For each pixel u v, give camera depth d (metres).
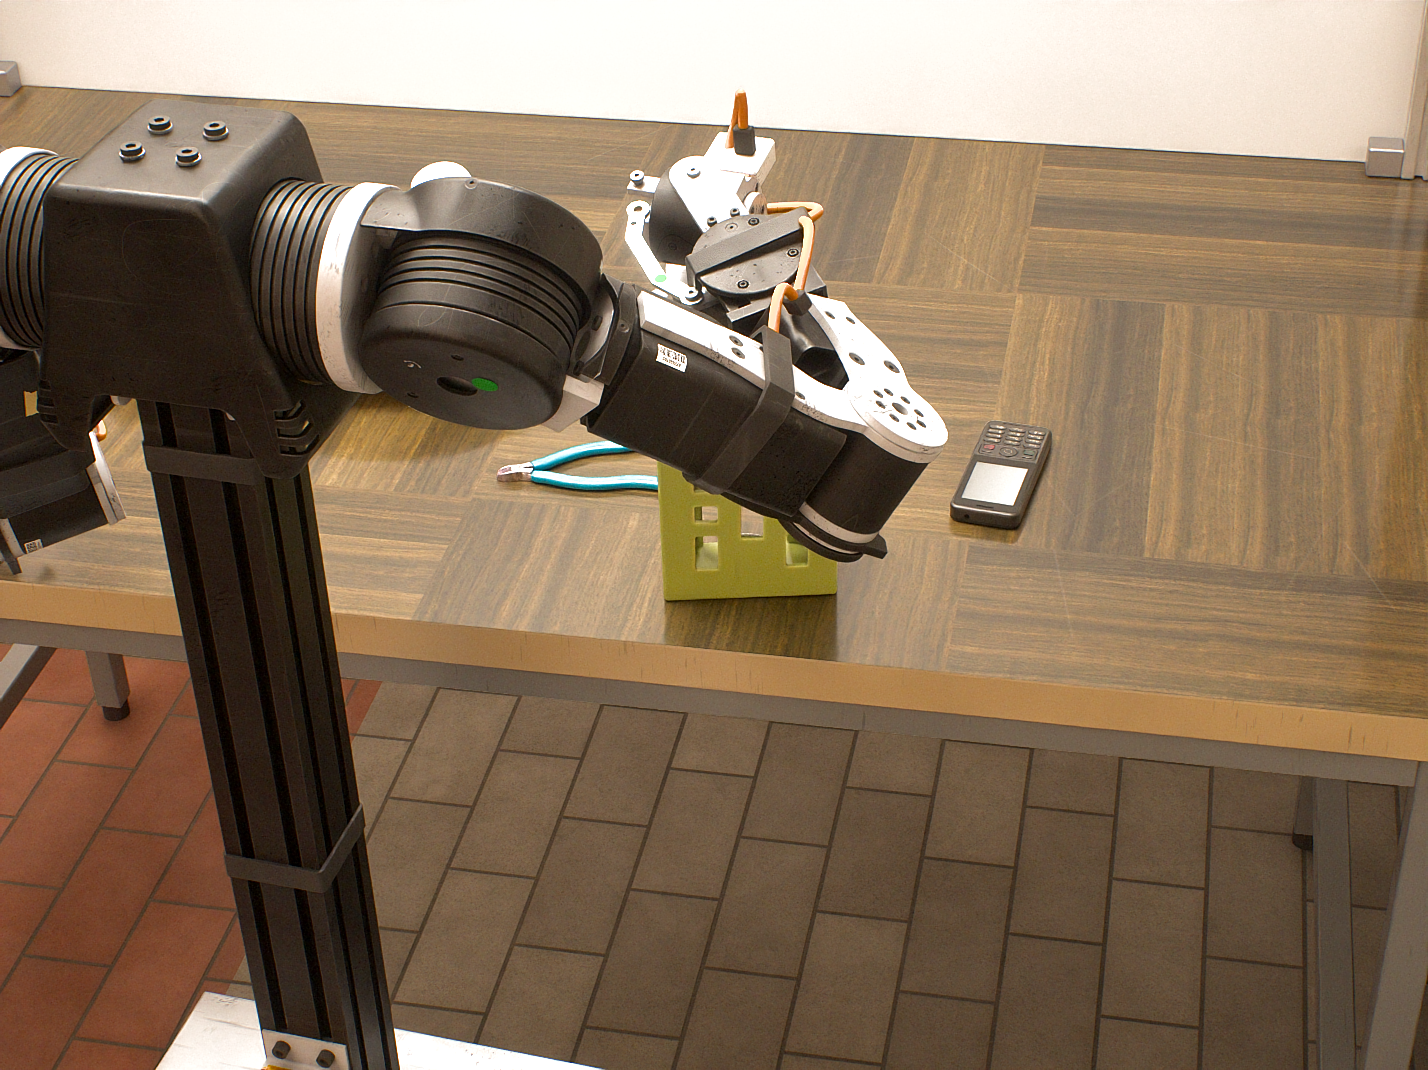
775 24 2.152
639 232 1.332
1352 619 1.562
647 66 2.201
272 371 1.148
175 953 2.447
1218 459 1.726
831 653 1.549
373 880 2.529
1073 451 1.740
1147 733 1.537
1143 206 2.059
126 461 1.768
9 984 2.417
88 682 2.828
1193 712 1.508
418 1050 1.691
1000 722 1.556
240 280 1.125
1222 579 1.603
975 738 1.568
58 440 1.209
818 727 2.718
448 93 2.258
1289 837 2.541
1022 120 2.158
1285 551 1.628
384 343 1.111
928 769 2.651
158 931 2.475
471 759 2.689
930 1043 2.313
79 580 1.643
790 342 1.239
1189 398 1.796
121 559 1.662
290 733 1.318
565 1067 1.673
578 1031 2.340
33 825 2.619
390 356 1.123
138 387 1.174
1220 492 1.690
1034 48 2.117
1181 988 2.364
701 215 1.318
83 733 2.749
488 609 1.600
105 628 1.666
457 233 1.113
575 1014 2.359
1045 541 1.647
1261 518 1.662
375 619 1.599
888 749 2.682
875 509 1.219
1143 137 2.144
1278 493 1.687
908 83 2.159
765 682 1.563
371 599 1.614
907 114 2.177
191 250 1.117
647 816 2.600
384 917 2.482
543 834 2.581
